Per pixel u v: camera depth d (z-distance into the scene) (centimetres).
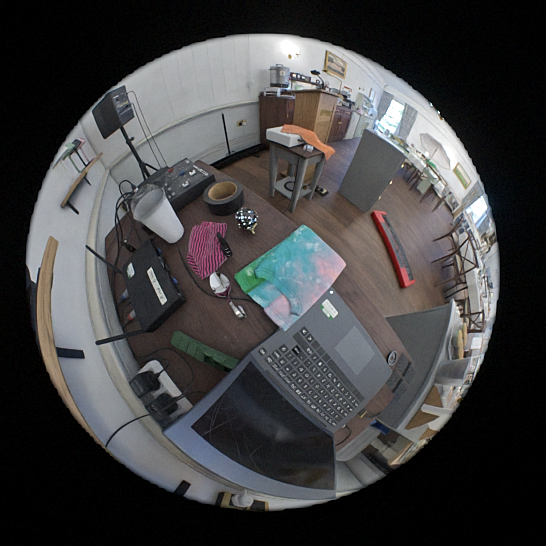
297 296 28.2
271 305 27.9
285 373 23.7
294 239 31.9
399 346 24.6
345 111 128.4
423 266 112.6
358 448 24.7
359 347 24.6
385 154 66.5
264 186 144.4
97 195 40.7
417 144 166.1
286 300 28.9
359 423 18.0
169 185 36.9
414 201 157.0
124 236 37.0
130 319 25.2
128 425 7.8
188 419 7.4
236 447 7.1
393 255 111.3
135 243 35.6
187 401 21.6
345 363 23.7
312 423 17.6
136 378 16.4
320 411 20.1
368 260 115.0
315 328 26.5
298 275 29.7
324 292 28.0
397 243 115.0
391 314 97.6
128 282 27.0
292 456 8.2
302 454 9.0
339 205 136.3
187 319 28.6
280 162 162.8
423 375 18.1
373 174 92.1
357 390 21.0
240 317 25.2
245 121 129.7
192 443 5.2
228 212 36.3
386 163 72.4
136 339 26.3
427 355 22.3
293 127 73.2
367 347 24.4
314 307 27.9
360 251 118.0
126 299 28.0
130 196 67.7
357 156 91.3
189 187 35.2
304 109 65.7
